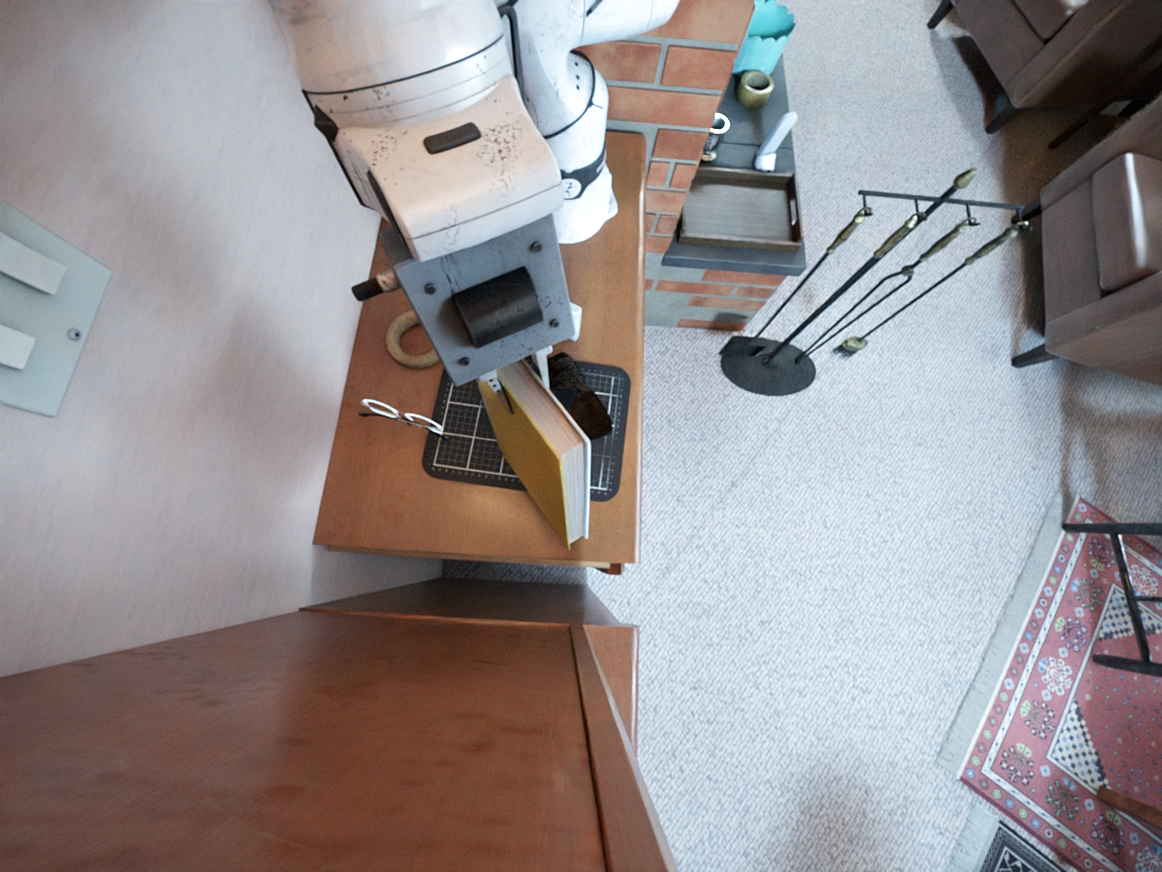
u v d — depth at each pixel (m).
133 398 0.346
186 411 0.397
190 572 0.412
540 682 0.338
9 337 0.253
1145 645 1.216
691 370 1.551
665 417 1.501
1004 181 1.851
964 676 1.314
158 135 0.350
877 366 1.585
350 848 0.142
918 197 0.841
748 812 1.199
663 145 0.879
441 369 0.694
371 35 0.147
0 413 0.261
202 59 0.384
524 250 0.241
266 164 0.476
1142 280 1.233
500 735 0.238
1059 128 1.953
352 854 0.139
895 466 1.486
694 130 0.850
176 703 0.249
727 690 1.281
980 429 1.535
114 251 0.323
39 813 0.145
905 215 1.777
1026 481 1.490
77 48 0.286
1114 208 1.344
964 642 1.341
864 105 1.935
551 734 0.243
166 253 0.366
